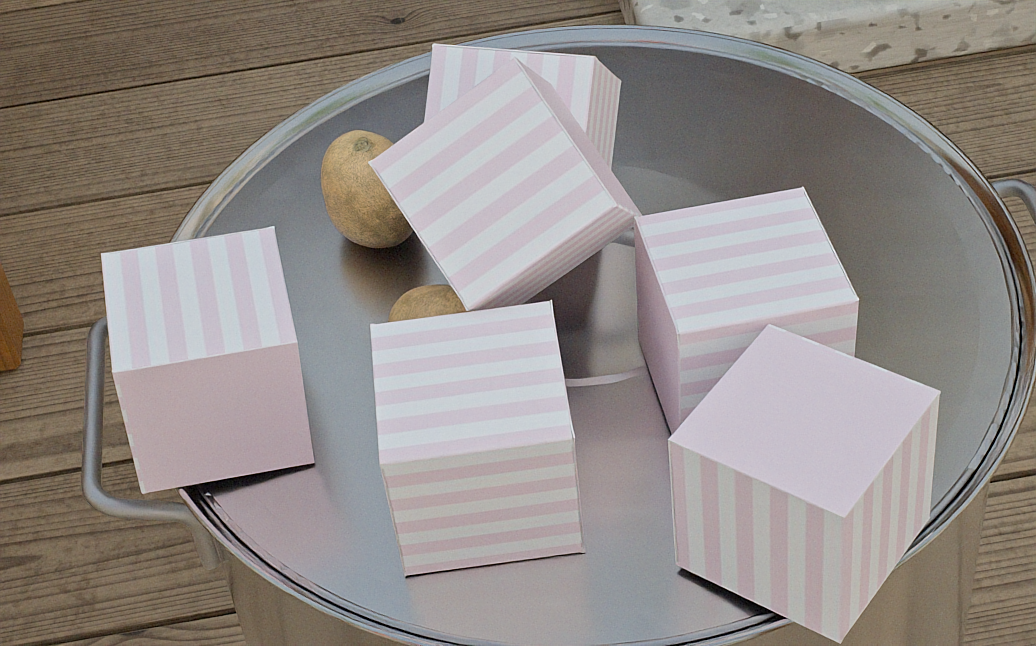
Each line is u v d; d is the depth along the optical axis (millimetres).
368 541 680
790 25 1453
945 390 710
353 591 665
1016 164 1406
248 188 831
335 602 662
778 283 660
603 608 650
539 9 1599
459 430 626
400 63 880
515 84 659
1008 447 682
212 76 1567
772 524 606
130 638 1154
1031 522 1163
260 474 708
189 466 693
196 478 698
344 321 762
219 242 702
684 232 684
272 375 670
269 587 704
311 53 1580
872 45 1474
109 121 1534
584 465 696
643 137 832
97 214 1450
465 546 657
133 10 1647
